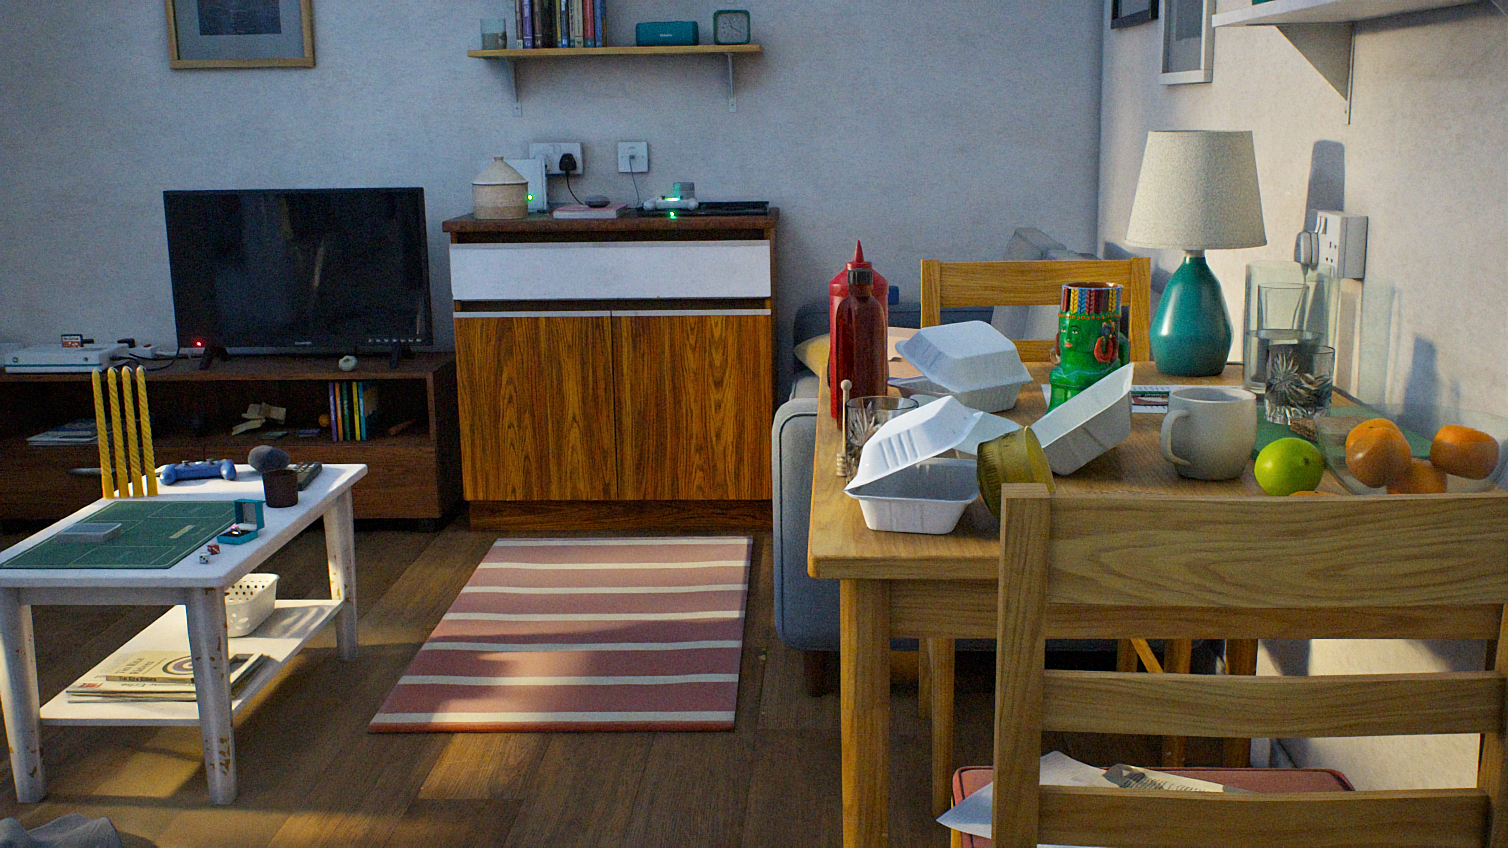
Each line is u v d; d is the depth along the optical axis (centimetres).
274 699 308.2
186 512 288.4
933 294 275.7
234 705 268.4
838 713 296.4
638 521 426.8
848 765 152.1
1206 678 114.5
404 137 441.7
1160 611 148.6
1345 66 219.6
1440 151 187.2
